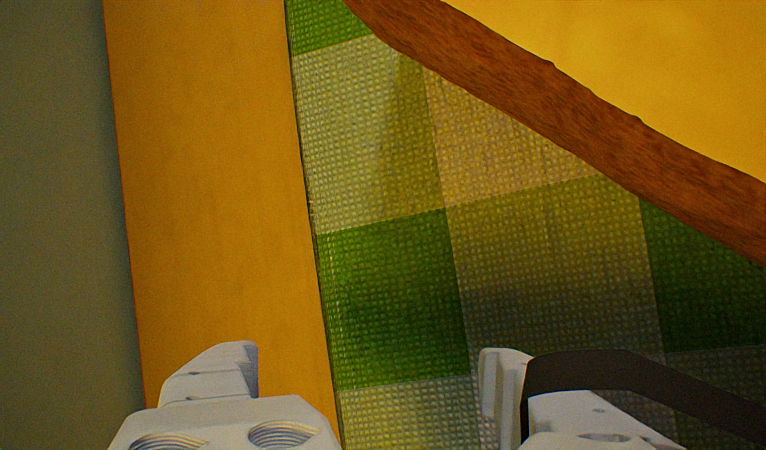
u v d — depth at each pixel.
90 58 0.232
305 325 0.208
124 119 0.231
